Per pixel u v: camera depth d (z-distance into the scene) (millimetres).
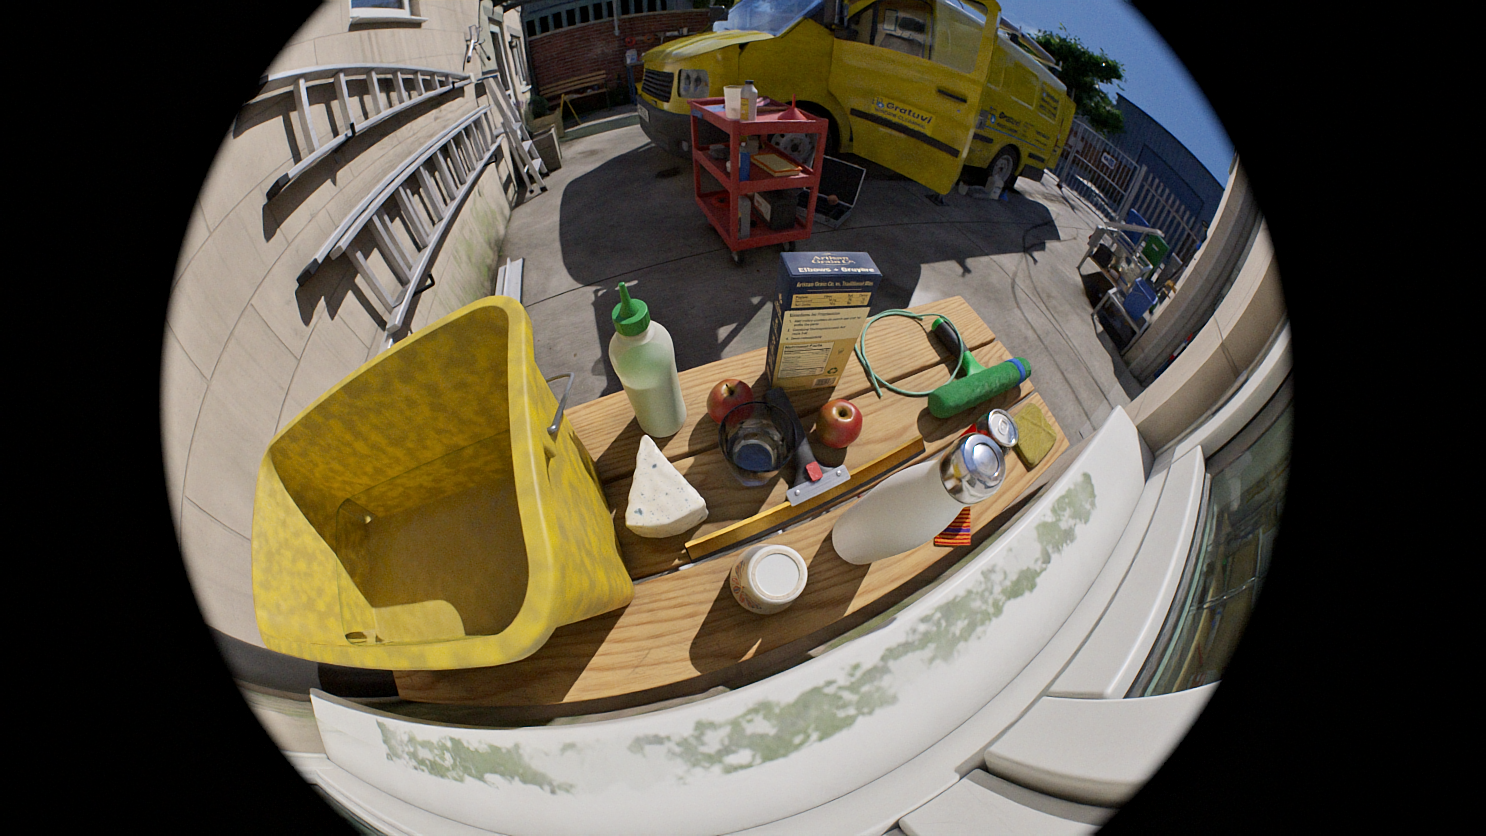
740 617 345
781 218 1637
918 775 101
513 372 189
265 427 237
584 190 2466
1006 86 1647
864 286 339
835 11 1063
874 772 123
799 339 400
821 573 369
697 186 1816
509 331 207
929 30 1324
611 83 4385
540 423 191
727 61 1410
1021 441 437
